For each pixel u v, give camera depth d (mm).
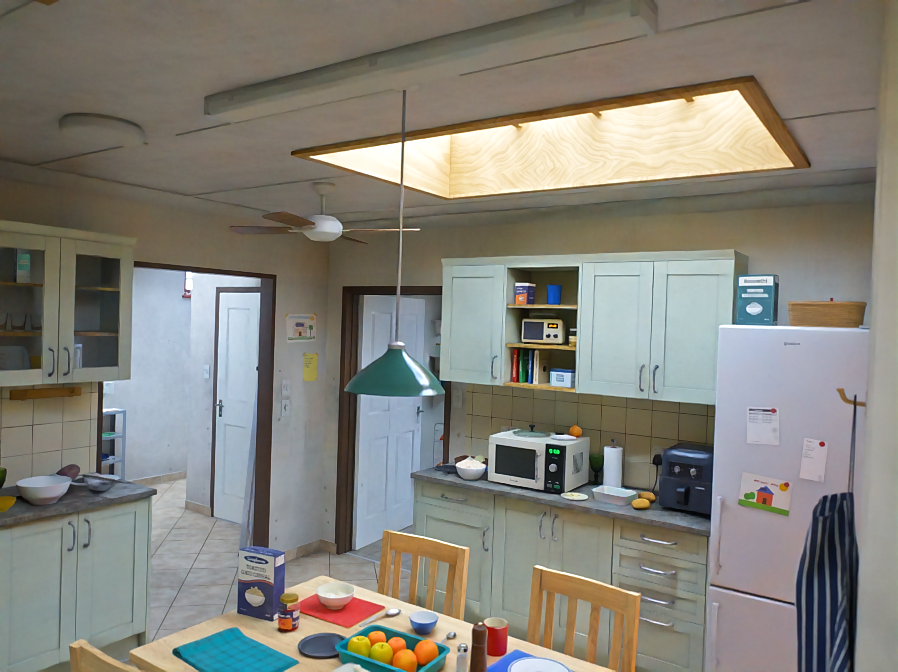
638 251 3976
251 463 5126
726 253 3372
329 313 5375
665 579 3321
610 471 3872
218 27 1751
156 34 1808
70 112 2548
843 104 2177
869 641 1127
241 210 4642
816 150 2730
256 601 2428
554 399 4267
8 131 2853
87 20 1735
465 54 1726
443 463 4742
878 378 1122
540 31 1600
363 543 5471
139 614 3563
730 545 3028
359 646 2115
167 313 7359
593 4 1524
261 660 2121
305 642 2244
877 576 1121
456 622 2448
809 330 2856
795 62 1853
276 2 1601
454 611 2726
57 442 3728
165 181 3822
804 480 2863
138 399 7123
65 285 3418
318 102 2133
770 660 2934
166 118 2585
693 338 3482
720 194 3646
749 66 1891
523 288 4111
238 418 5984
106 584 3420
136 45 1887
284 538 5107
